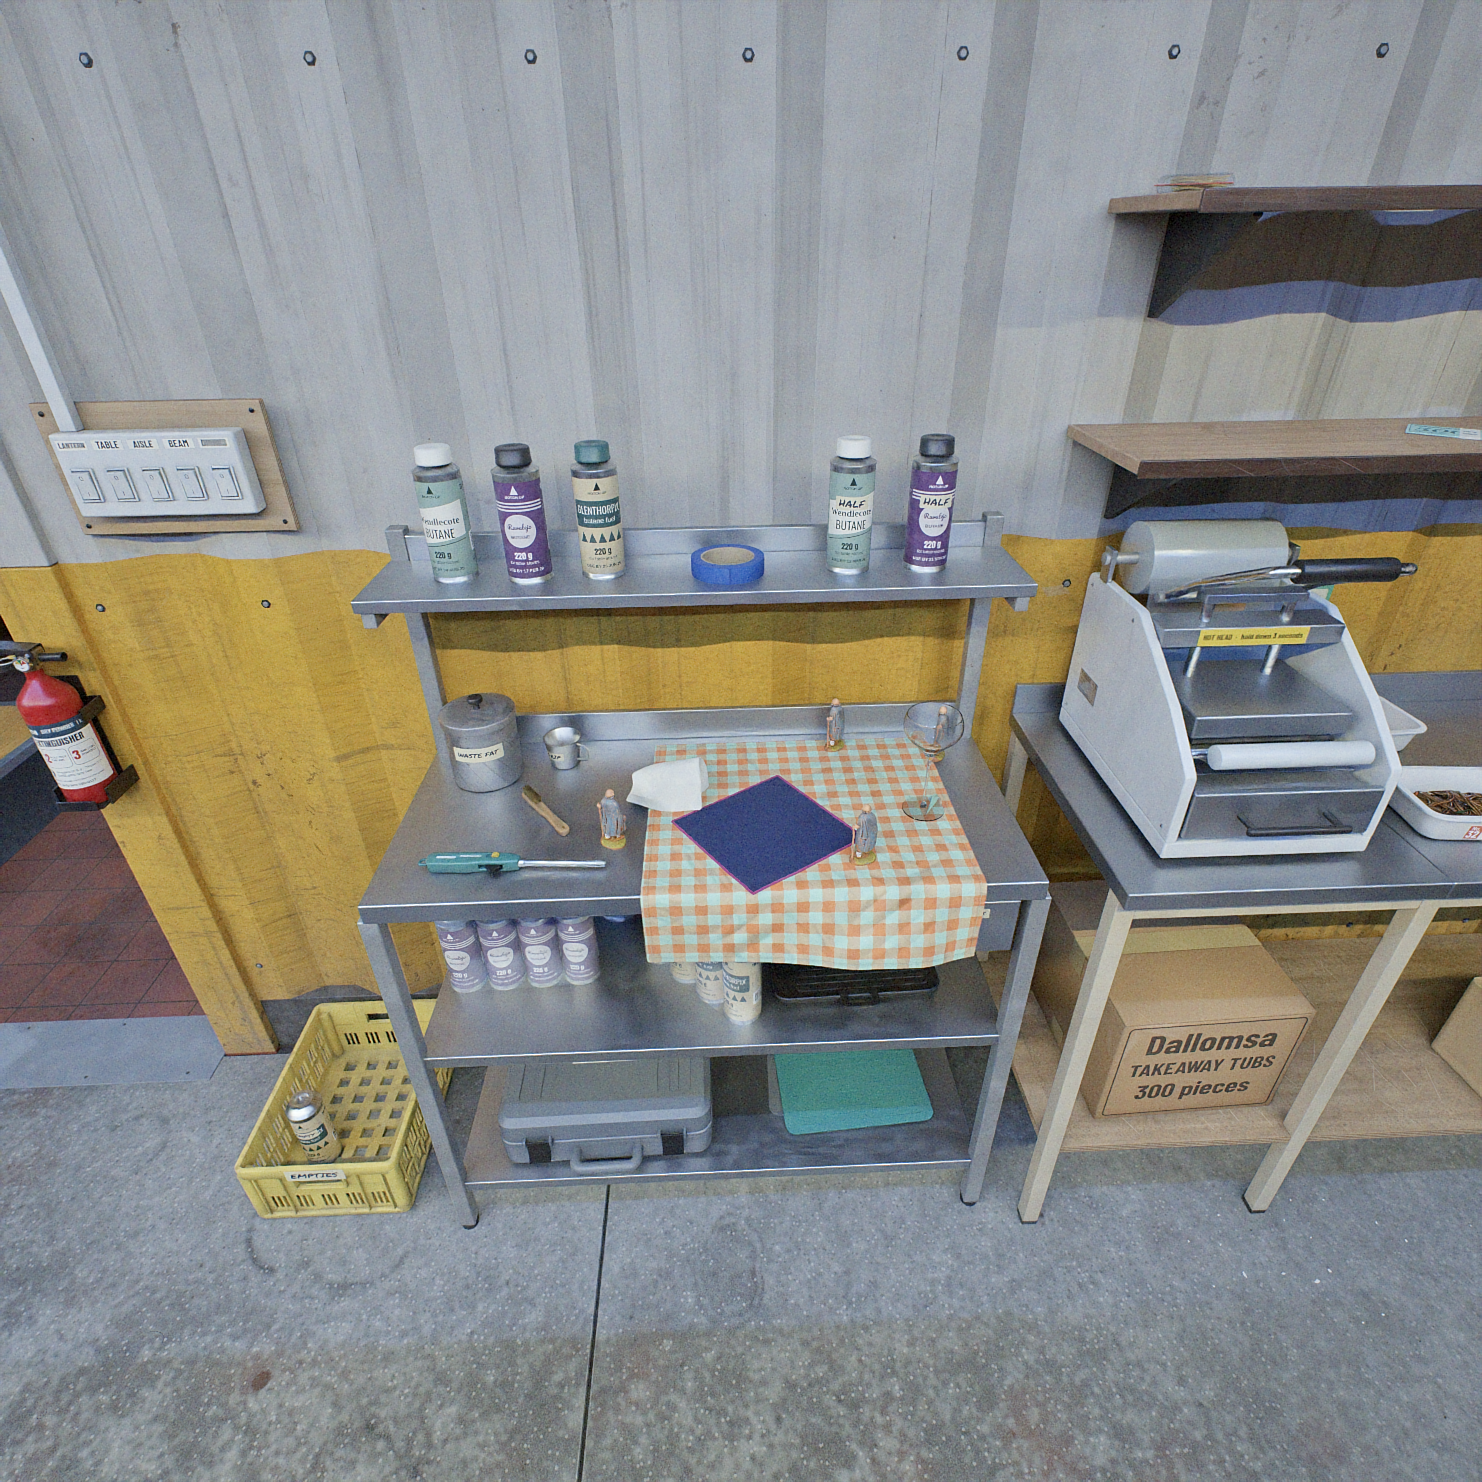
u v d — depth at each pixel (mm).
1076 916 1621
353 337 1212
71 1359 1439
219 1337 1465
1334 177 1157
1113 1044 1443
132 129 1077
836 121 1131
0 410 1244
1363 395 1346
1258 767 1115
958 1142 1614
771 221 1158
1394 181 1191
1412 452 1117
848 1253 1573
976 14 1050
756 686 1538
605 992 1485
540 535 1207
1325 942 1905
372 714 1578
